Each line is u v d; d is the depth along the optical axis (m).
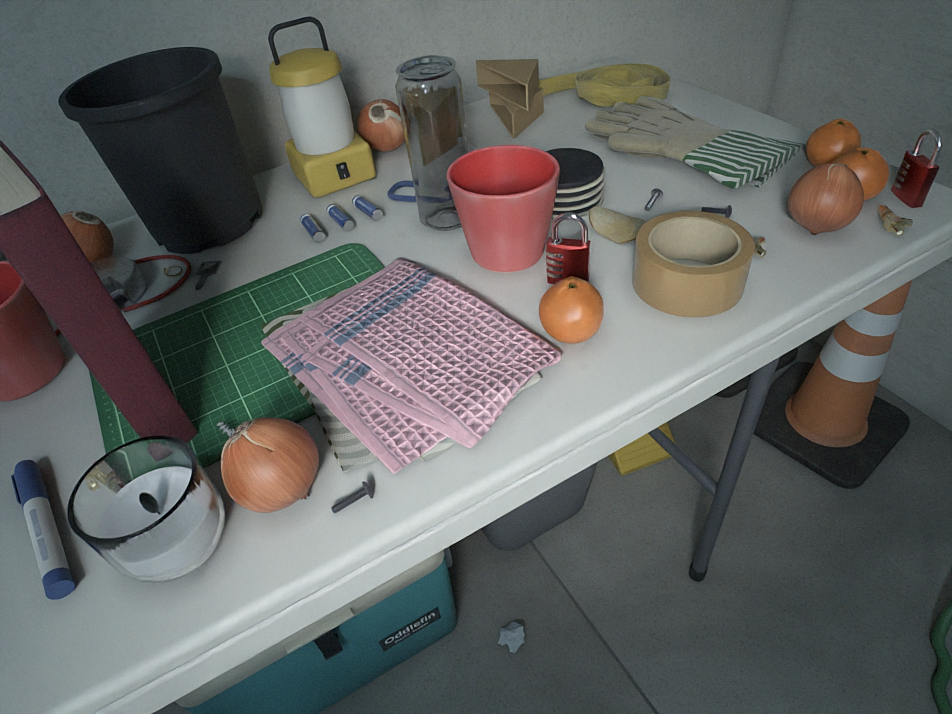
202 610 0.406
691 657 1.048
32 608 0.417
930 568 1.114
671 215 0.598
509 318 0.560
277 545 0.436
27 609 0.417
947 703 0.942
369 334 0.563
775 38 1.266
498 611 1.137
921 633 1.036
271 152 0.887
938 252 0.645
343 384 0.528
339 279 0.651
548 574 1.179
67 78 0.716
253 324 0.611
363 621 0.921
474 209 0.578
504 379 0.504
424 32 0.898
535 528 1.193
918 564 1.121
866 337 1.132
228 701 0.862
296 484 0.424
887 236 0.622
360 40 0.860
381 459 0.476
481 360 0.529
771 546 1.175
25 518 0.472
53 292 0.383
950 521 1.174
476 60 0.884
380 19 0.857
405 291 0.603
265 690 0.897
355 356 0.546
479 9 0.919
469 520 0.474
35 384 0.570
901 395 1.392
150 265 0.713
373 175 0.803
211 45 0.772
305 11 0.803
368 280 0.633
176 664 0.394
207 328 0.614
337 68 0.717
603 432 0.506
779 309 0.560
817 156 0.707
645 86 0.865
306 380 0.541
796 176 0.718
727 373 0.553
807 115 1.309
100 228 0.692
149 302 0.656
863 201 0.603
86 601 0.418
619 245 0.653
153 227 0.699
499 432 0.489
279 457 0.417
